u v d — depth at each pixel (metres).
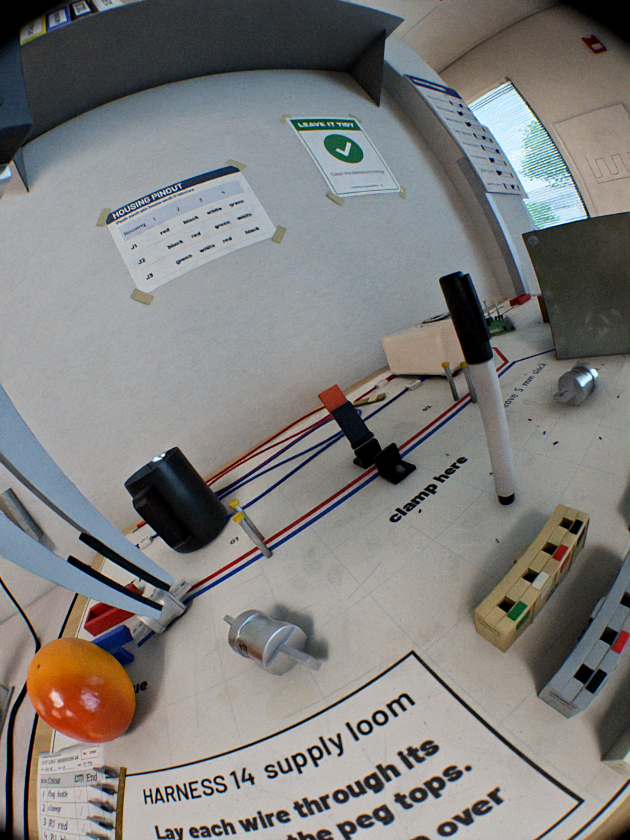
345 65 0.351
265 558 0.213
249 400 0.508
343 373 0.569
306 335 0.526
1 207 0.211
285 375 0.525
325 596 0.156
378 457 0.232
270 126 0.391
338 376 0.566
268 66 0.310
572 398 0.179
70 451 0.394
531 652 0.073
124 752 0.074
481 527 0.146
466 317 0.107
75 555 0.416
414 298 0.604
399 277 0.579
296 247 0.483
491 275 0.701
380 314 0.577
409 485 0.214
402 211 0.552
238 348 0.483
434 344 0.338
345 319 0.549
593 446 0.139
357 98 0.430
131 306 0.396
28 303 0.310
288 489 0.299
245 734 0.087
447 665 0.089
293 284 0.497
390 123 0.484
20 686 0.144
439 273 0.621
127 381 0.419
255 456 0.441
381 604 0.135
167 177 0.355
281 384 0.525
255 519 0.274
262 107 0.367
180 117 0.313
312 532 0.218
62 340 0.356
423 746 0.060
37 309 0.321
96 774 0.052
